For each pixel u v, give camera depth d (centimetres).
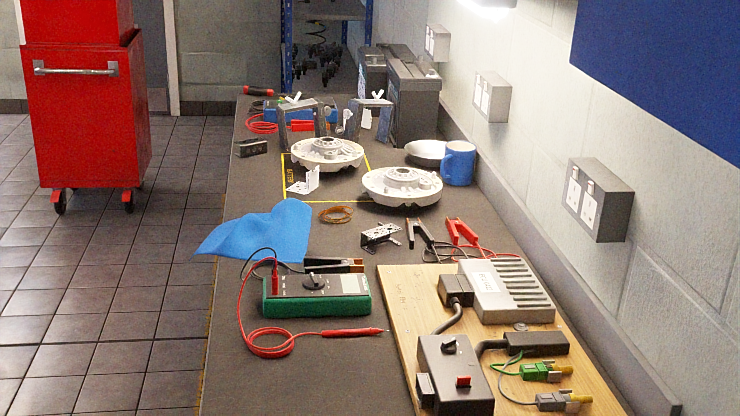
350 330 123.3
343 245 154.0
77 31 329.3
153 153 449.7
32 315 284.7
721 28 44.2
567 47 135.5
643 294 109.1
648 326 107.7
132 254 332.1
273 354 117.0
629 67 55.3
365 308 128.7
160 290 304.9
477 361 108.9
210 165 436.0
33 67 332.3
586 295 124.5
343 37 503.5
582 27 63.3
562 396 106.2
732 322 88.6
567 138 135.8
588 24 62.2
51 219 360.8
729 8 43.5
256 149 199.9
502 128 173.0
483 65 187.6
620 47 56.6
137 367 257.7
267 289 128.3
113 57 334.8
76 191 392.7
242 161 195.9
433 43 222.2
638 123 110.0
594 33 61.1
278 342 121.2
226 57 508.4
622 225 113.2
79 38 330.6
